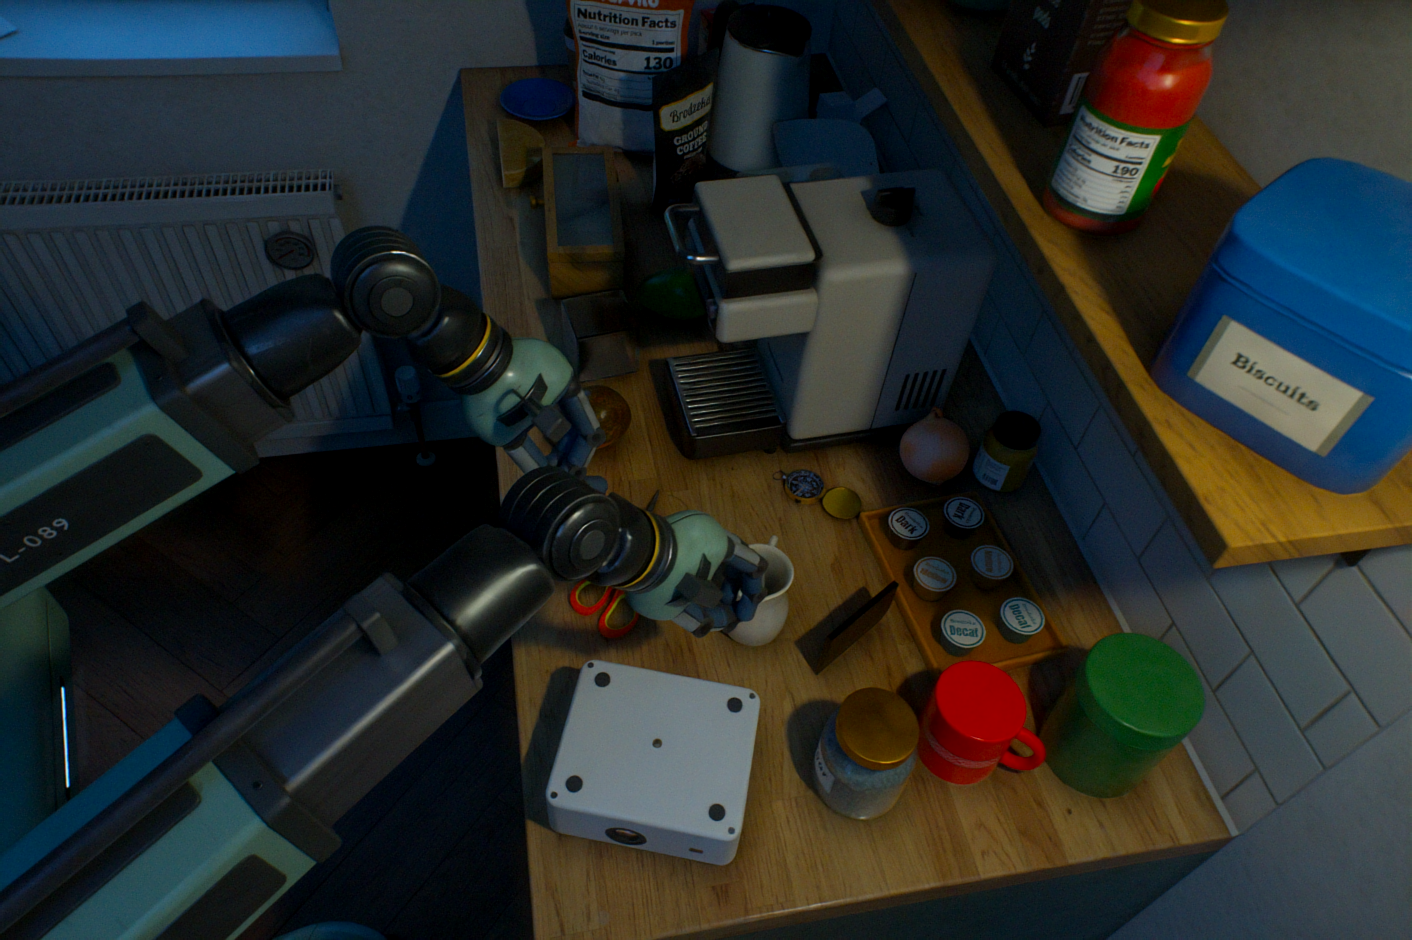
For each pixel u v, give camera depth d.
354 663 0.568
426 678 0.569
